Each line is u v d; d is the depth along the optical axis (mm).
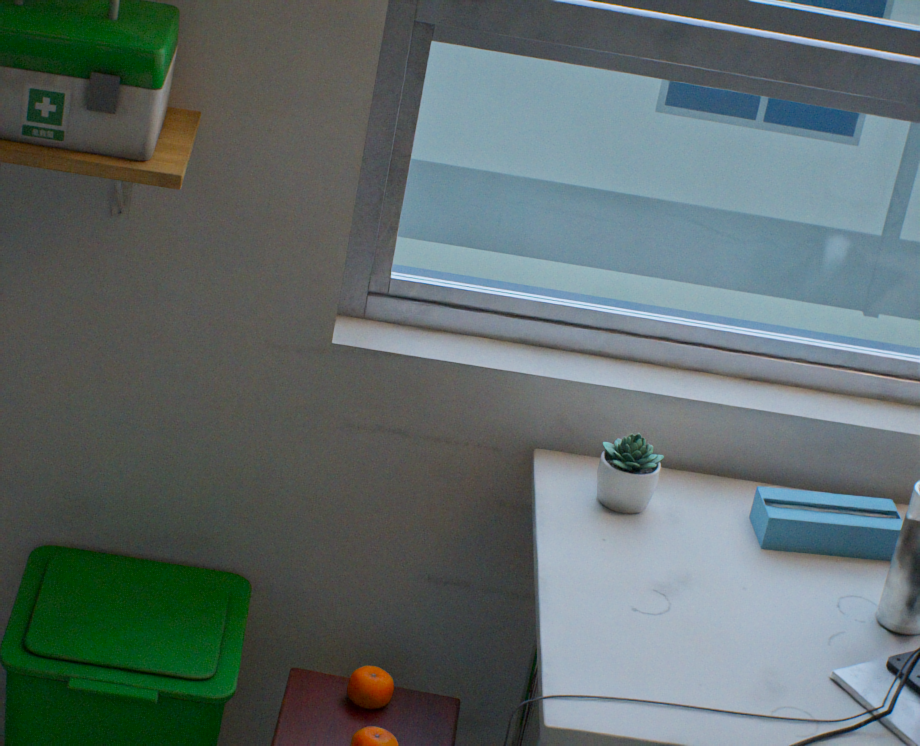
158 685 3254
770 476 3480
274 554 3547
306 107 3241
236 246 3332
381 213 3417
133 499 3510
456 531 3527
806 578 3238
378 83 3320
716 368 3506
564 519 3272
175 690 3251
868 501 3354
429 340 3450
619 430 3450
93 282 3358
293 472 3487
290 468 3484
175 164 3068
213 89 3231
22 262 3346
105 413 3448
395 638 3609
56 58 2991
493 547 3538
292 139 3262
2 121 3029
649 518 3313
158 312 3377
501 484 3491
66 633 3311
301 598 3580
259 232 3322
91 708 3277
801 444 3457
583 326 3489
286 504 3510
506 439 3459
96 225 3320
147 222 3317
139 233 3325
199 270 3348
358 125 3252
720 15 3281
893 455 3463
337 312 3474
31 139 3040
